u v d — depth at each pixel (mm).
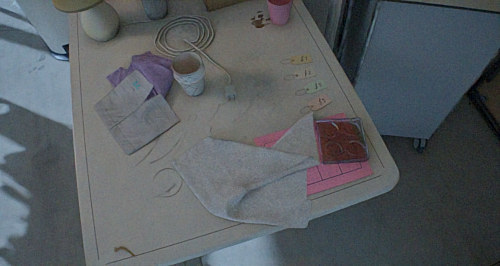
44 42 2143
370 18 1073
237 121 911
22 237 1533
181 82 882
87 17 997
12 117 1872
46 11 1761
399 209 1501
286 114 912
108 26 1031
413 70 1175
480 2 894
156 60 1021
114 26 1050
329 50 1007
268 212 789
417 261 1387
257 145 871
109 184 847
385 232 1457
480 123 1676
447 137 1651
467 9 891
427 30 1009
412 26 1006
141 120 922
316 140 867
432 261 1381
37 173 1692
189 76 860
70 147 1754
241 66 997
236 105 935
